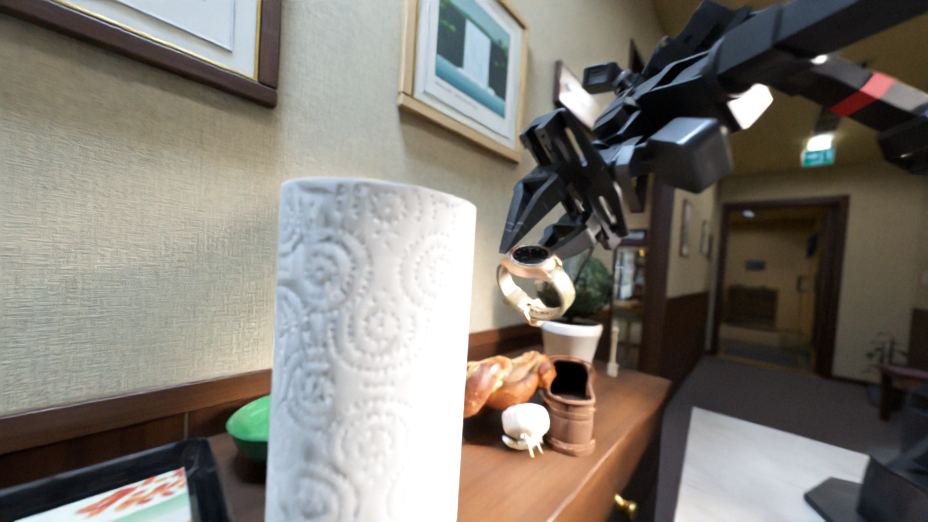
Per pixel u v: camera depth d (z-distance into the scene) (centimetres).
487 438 41.0
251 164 39.1
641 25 143.3
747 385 304.5
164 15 32.0
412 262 17.4
